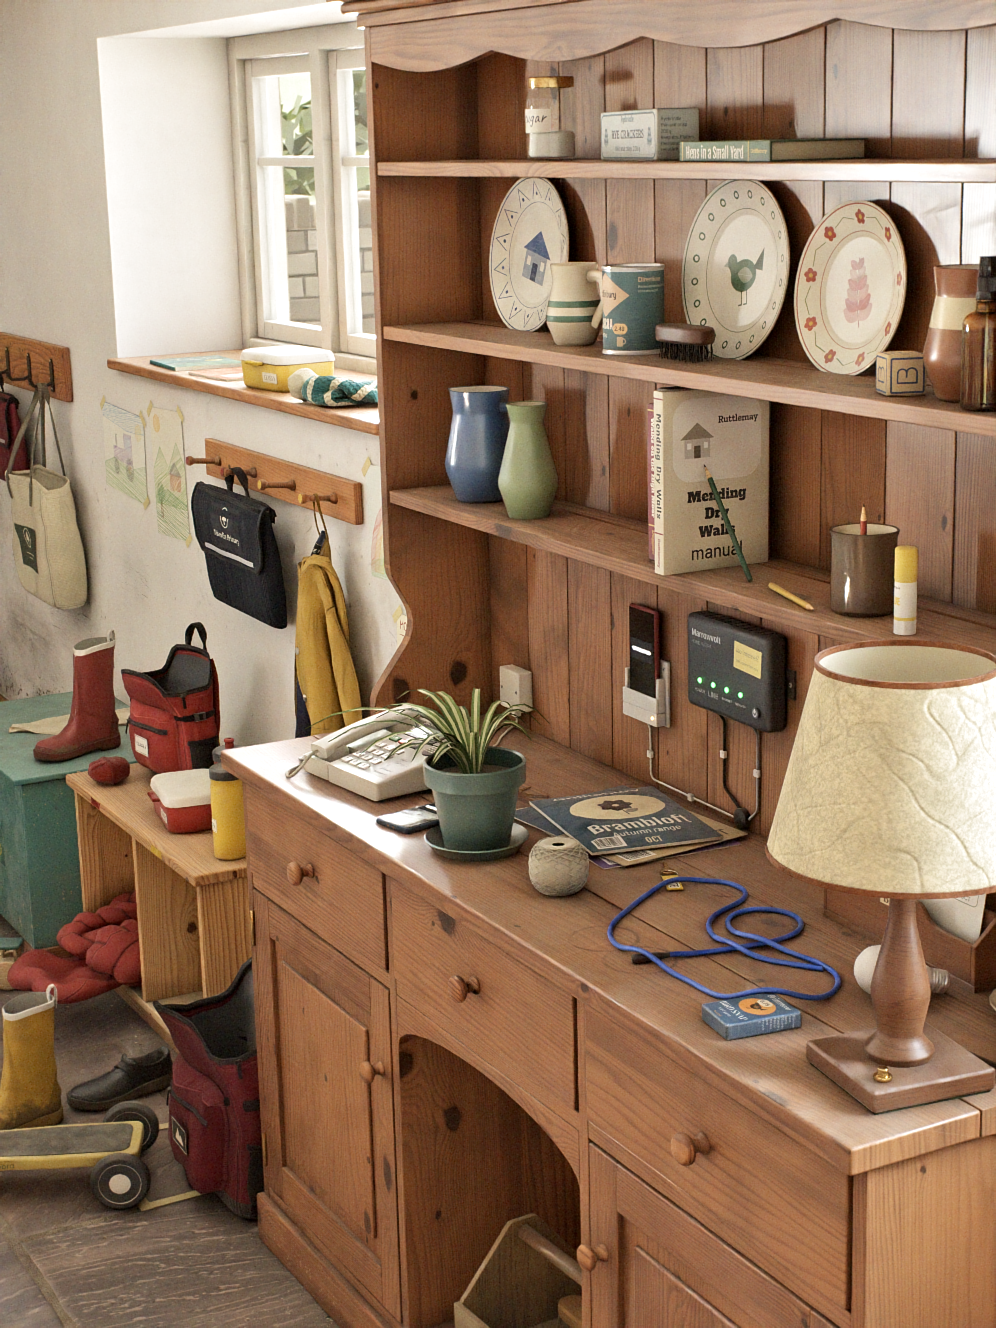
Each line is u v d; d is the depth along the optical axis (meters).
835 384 2.477
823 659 2.144
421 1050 3.062
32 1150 3.797
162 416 4.952
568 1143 2.623
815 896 2.721
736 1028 2.296
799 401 2.450
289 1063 3.441
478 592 3.557
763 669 2.833
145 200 5.138
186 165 5.169
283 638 4.492
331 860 3.156
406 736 3.288
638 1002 2.405
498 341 3.086
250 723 4.728
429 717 2.949
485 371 3.476
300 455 4.282
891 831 2.015
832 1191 2.130
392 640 4.017
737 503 2.764
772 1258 2.253
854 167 2.308
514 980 2.683
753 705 2.865
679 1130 2.376
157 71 5.090
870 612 2.468
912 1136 2.084
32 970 4.474
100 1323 3.400
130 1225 3.703
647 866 2.847
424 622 3.520
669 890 2.750
